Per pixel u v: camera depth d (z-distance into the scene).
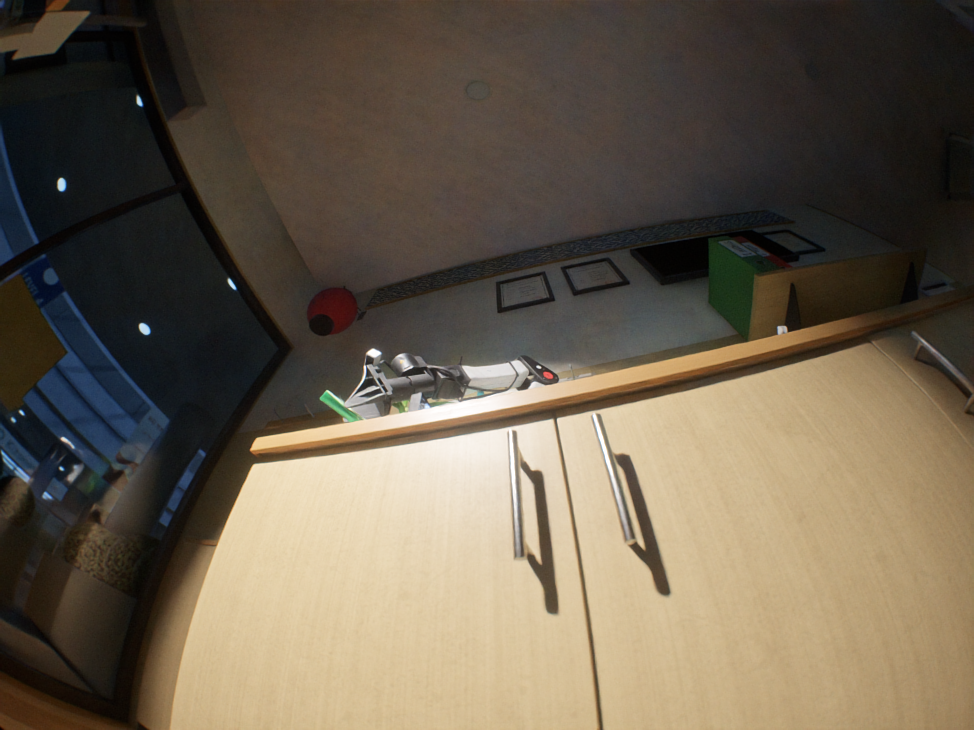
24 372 0.622
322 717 0.205
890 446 0.277
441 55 1.483
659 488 0.356
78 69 0.507
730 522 0.298
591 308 1.496
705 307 1.297
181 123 1.191
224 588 0.354
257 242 1.827
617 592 0.279
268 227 1.940
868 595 0.175
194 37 1.073
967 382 0.237
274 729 0.186
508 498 0.400
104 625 0.632
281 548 0.401
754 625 0.208
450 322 1.714
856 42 0.991
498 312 1.659
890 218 1.910
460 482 0.435
